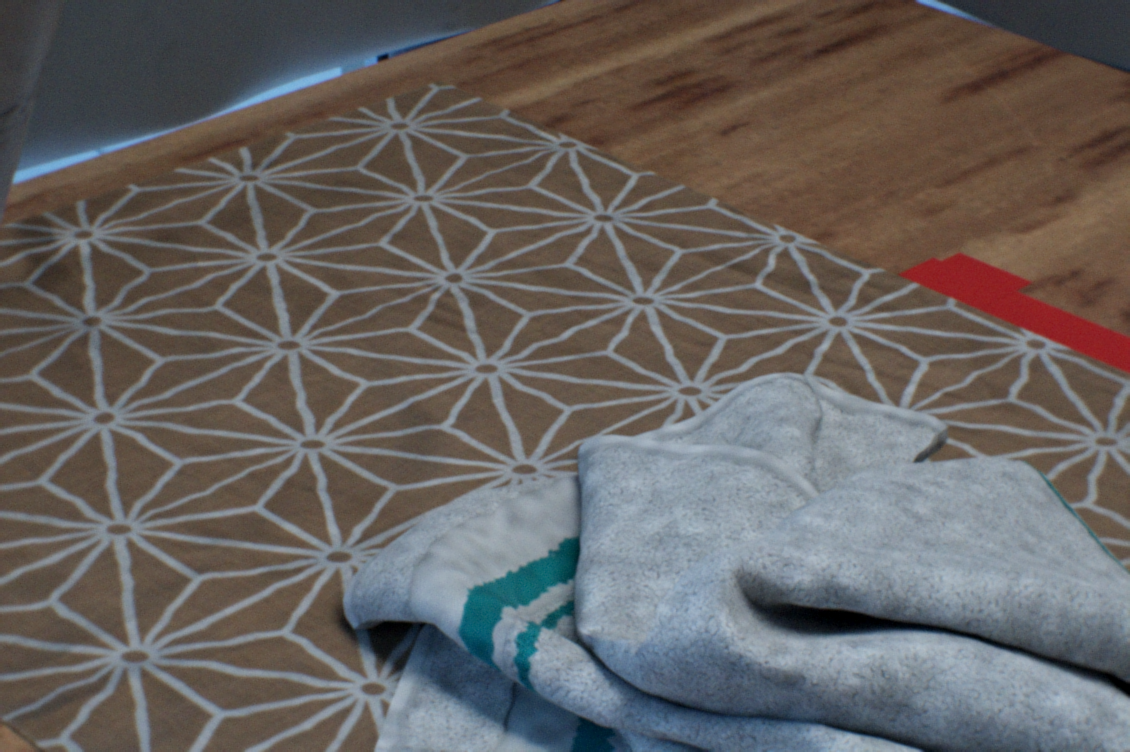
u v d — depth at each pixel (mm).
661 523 888
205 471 984
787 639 802
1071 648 828
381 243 1147
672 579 870
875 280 1131
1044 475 933
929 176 1225
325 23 1297
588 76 1312
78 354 1056
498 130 1252
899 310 1108
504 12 1369
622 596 863
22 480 974
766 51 1347
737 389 987
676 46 1349
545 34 1357
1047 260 1155
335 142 1235
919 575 814
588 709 822
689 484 901
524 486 942
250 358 1057
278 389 1037
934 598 811
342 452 998
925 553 830
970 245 1165
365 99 1280
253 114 1261
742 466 903
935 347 1082
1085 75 1333
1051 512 904
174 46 1228
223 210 1170
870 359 1072
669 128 1262
